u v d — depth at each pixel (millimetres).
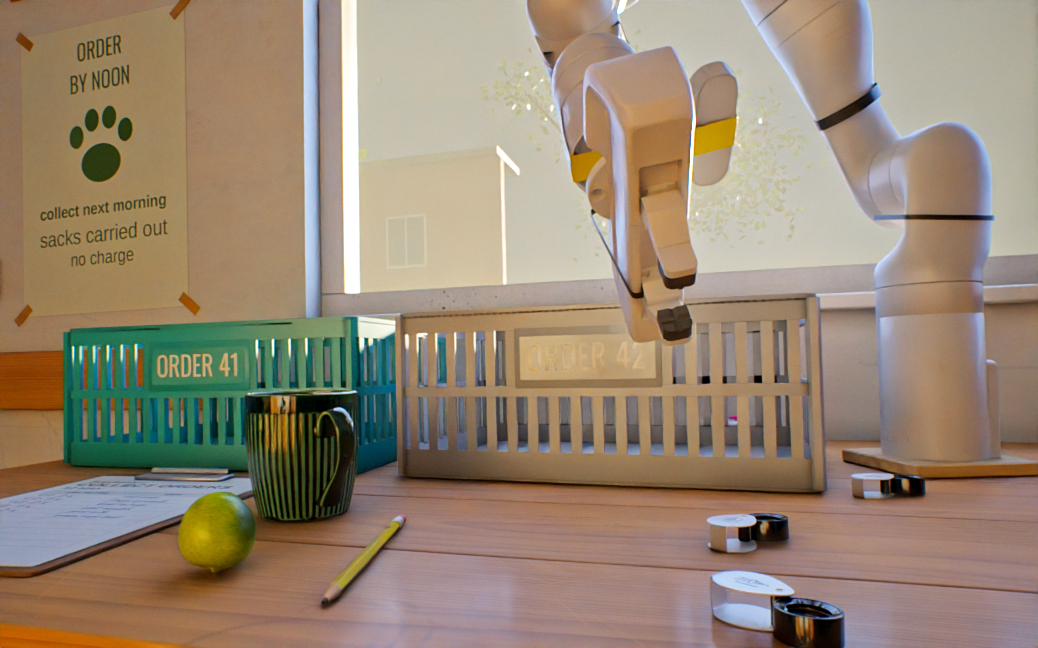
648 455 613
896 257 672
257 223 1240
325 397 508
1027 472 629
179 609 326
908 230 658
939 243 649
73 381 835
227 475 686
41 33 1410
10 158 1428
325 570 385
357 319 736
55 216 1385
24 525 495
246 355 759
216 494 386
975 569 363
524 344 656
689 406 603
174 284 1291
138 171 1324
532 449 652
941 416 647
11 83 1432
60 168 1384
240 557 379
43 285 1390
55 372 1347
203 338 776
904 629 285
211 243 1270
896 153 676
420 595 340
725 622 296
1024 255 932
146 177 1318
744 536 422
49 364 1353
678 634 285
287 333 745
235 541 373
